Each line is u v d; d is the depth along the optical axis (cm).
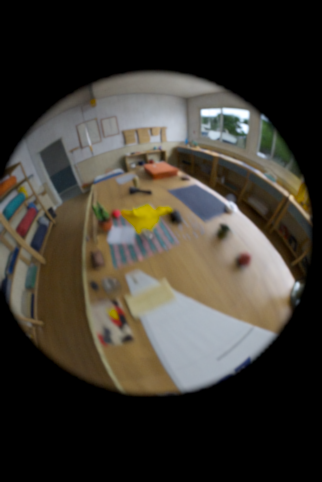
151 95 137.4
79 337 66.4
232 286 46.2
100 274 59.8
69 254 145.7
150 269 60.2
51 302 90.1
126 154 258.3
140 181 140.8
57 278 116.9
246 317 31.8
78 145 188.8
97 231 83.1
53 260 138.8
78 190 333.1
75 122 131.7
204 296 46.4
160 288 51.5
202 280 52.3
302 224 47.3
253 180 126.3
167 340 34.2
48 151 203.8
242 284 45.1
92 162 246.8
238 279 47.8
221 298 43.6
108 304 47.6
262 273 44.9
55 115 75.7
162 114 199.6
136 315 43.0
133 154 258.7
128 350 31.0
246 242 62.8
